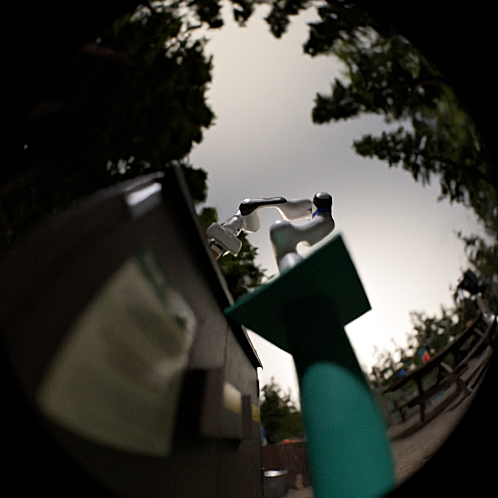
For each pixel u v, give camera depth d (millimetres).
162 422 171
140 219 249
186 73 4589
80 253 132
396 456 524
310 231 674
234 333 652
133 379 159
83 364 103
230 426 247
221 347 482
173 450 160
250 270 12777
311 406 216
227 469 257
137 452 107
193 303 380
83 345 111
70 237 120
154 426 155
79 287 125
